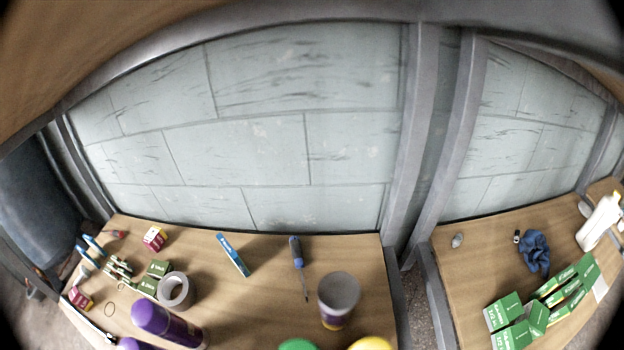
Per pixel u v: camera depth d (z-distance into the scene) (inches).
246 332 13.98
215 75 14.79
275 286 18.30
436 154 17.74
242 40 13.19
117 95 15.46
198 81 15.06
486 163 17.78
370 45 12.97
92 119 17.16
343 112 16.21
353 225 24.10
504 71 11.89
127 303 14.00
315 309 15.99
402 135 15.32
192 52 13.57
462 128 13.04
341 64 14.01
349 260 20.32
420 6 8.74
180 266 19.84
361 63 13.83
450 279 15.87
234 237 23.97
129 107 16.36
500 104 13.78
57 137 19.29
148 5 5.19
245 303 16.60
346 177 19.94
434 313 14.31
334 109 16.12
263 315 15.57
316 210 22.85
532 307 7.65
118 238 22.42
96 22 3.73
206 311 15.43
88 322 9.08
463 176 19.02
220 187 21.86
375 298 16.19
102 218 33.04
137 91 15.36
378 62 13.65
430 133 16.56
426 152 17.71
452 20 6.44
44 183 15.67
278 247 22.54
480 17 4.54
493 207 21.87
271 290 17.92
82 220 35.58
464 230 20.58
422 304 20.90
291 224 24.59
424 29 9.56
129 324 11.85
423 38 9.91
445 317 13.11
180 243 22.87
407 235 25.17
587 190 15.91
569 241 11.53
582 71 6.21
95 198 23.19
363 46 13.07
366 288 17.27
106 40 6.30
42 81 4.13
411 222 23.55
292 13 9.97
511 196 20.55
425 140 13.98
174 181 22.03
